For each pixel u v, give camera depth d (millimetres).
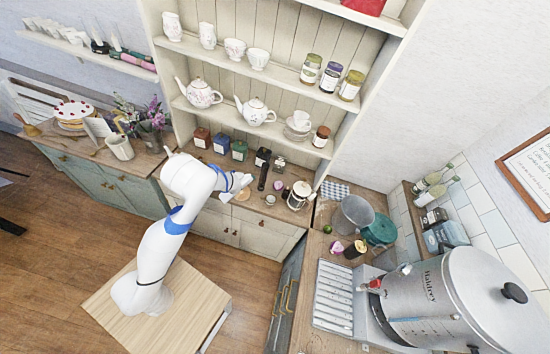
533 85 759
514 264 667
